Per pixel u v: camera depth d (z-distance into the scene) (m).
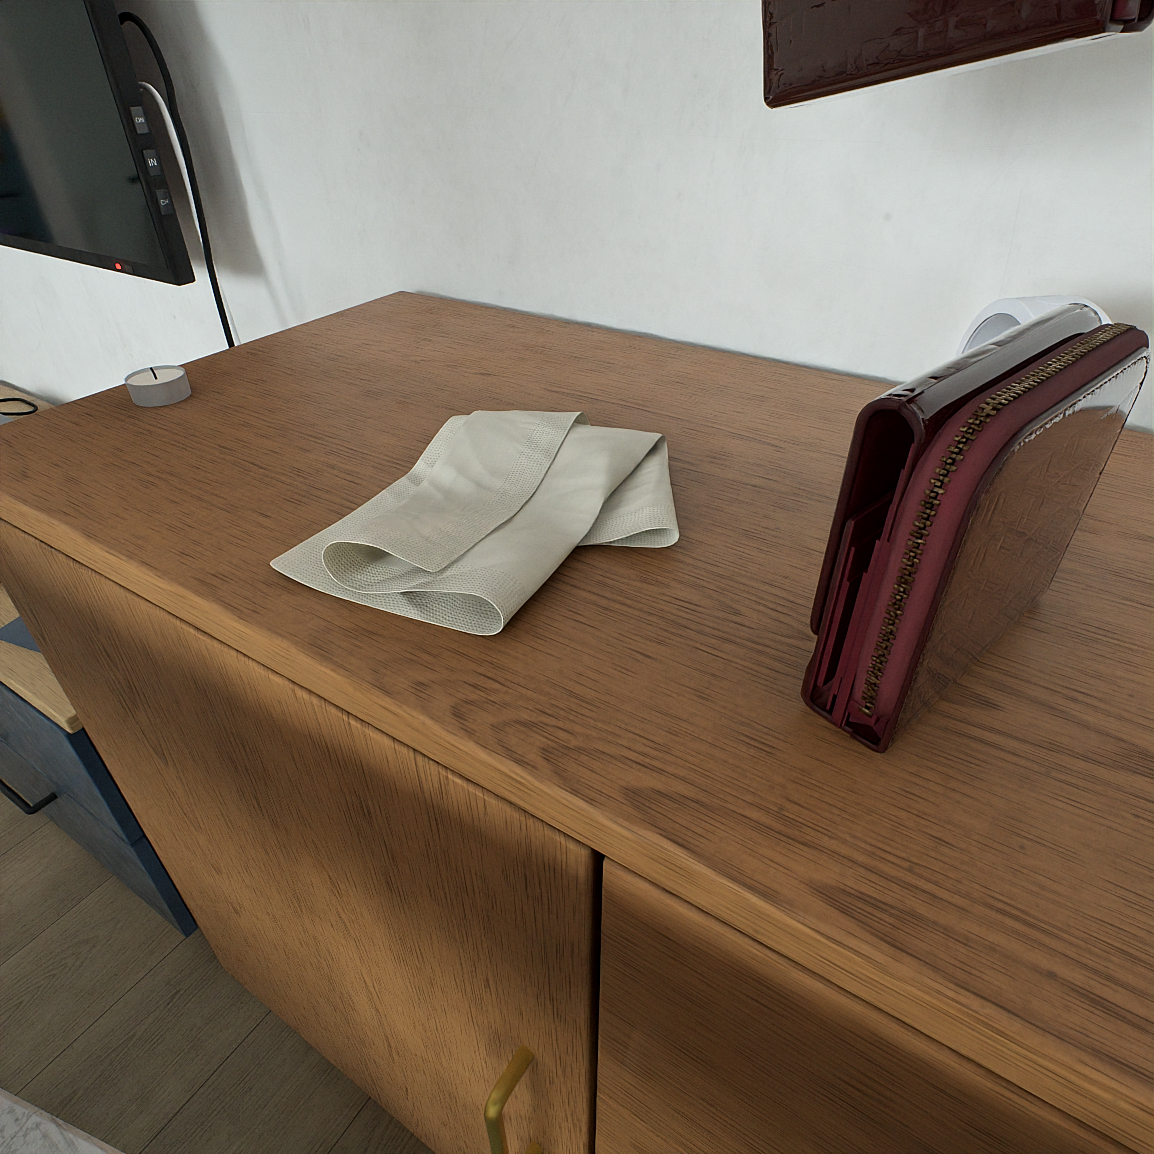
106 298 1.070
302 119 0.710
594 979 0.308
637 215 0.577
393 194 0.696
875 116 0.462
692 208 0.551
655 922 0.247
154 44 0.681
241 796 0.437
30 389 1.380
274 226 0.805
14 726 0.849
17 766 0.998
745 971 0.232
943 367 0.214
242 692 0.350
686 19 0.492
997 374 0.217
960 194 0.458
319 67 0.669
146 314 1.033
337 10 0.630
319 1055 0.917
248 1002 0.968
